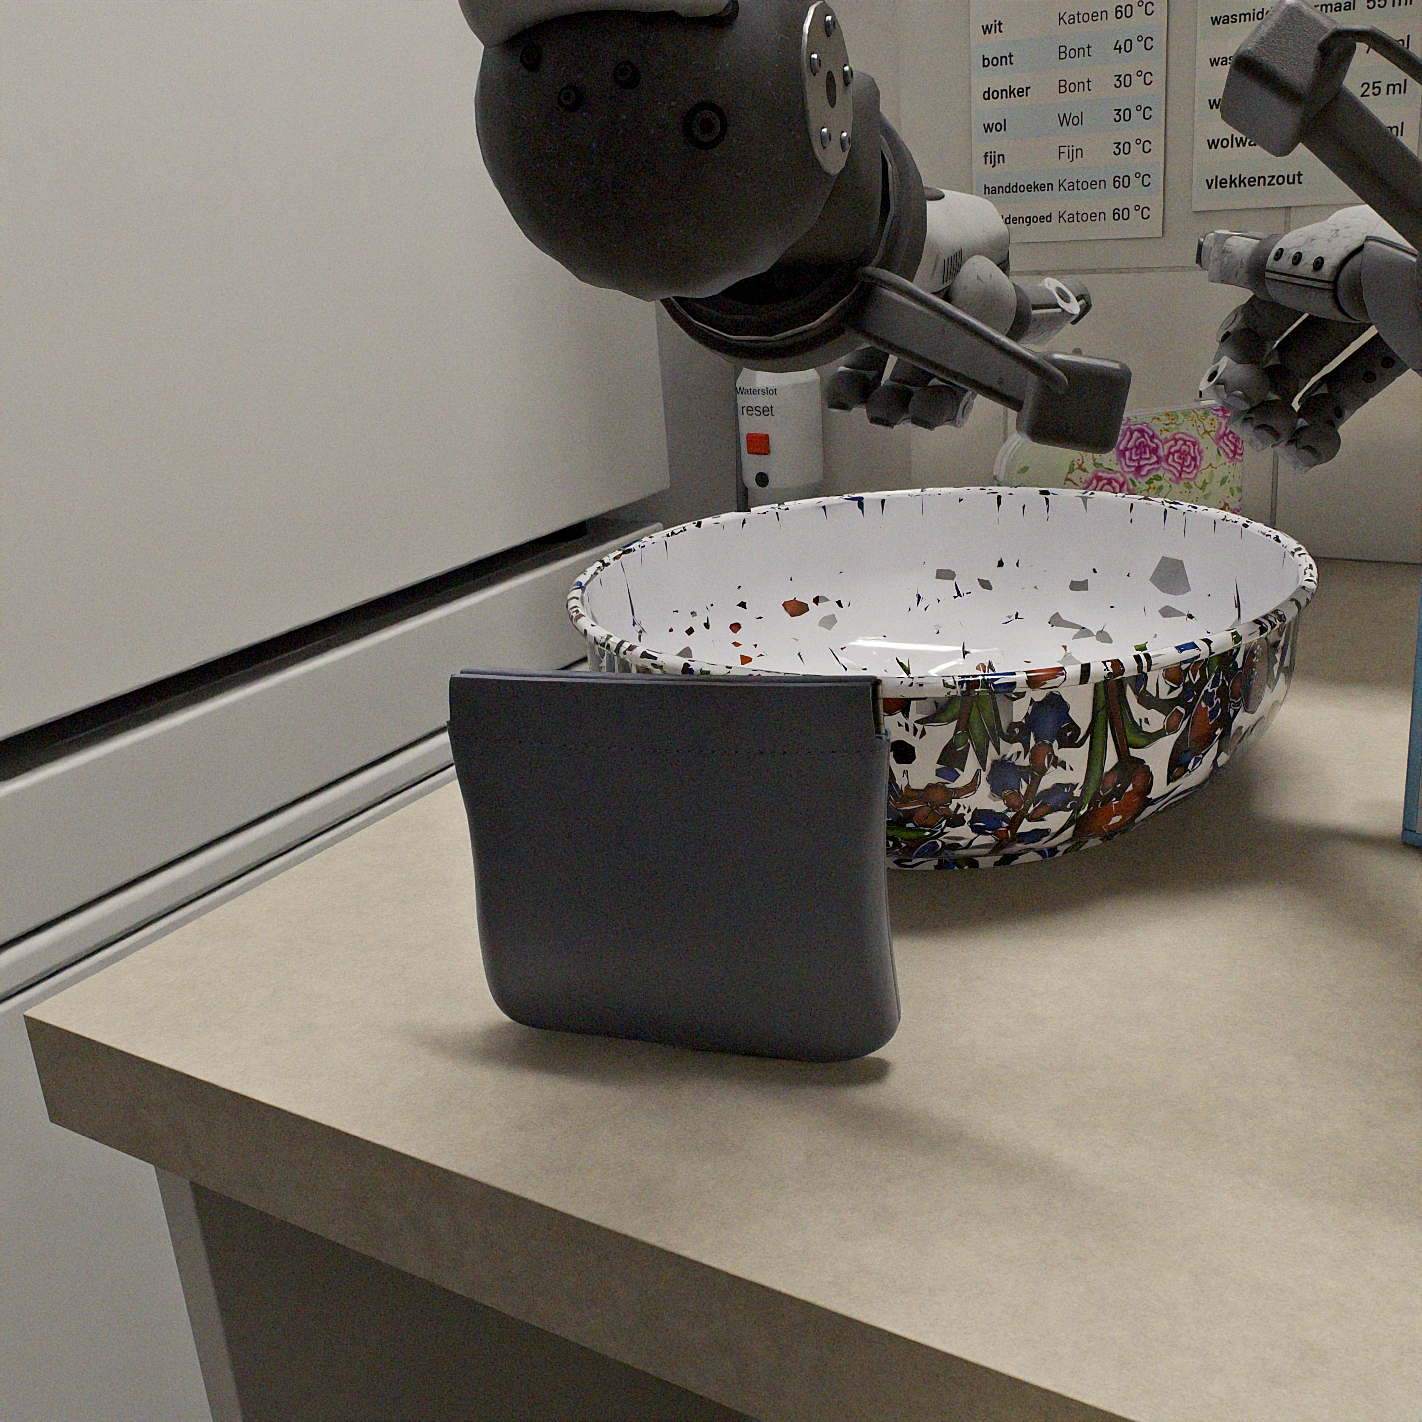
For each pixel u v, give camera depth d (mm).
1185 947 441
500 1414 653
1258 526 568
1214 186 781
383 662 753
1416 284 353
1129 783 457
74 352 590
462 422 779
